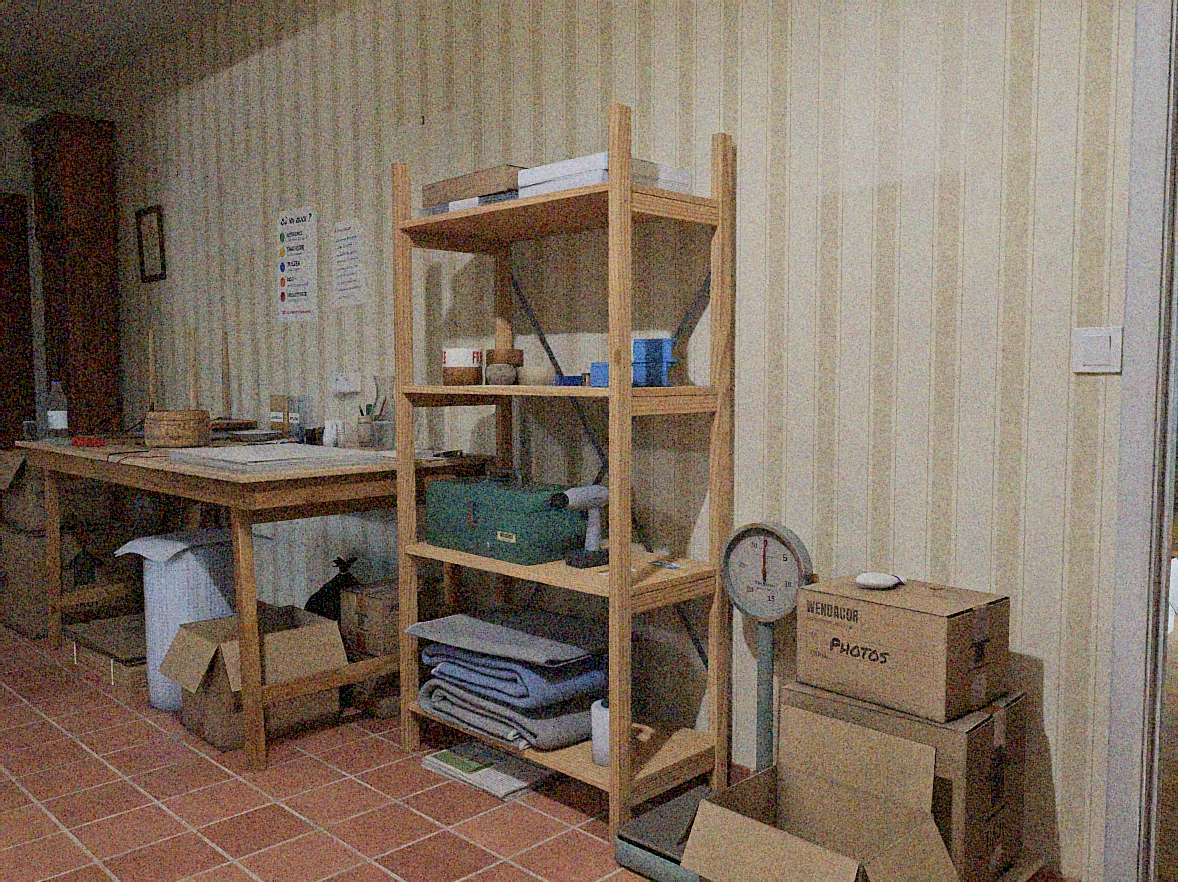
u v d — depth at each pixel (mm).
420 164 3111
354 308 3427
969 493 1914
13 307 5484
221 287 4144
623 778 2064
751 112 2221
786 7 2142
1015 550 1857
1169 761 2540
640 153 2461
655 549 2498
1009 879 1700
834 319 2101
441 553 2457
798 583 2026
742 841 1522
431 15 3029
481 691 2344
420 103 3094
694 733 2367
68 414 4818
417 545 2572
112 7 3973
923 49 1930
